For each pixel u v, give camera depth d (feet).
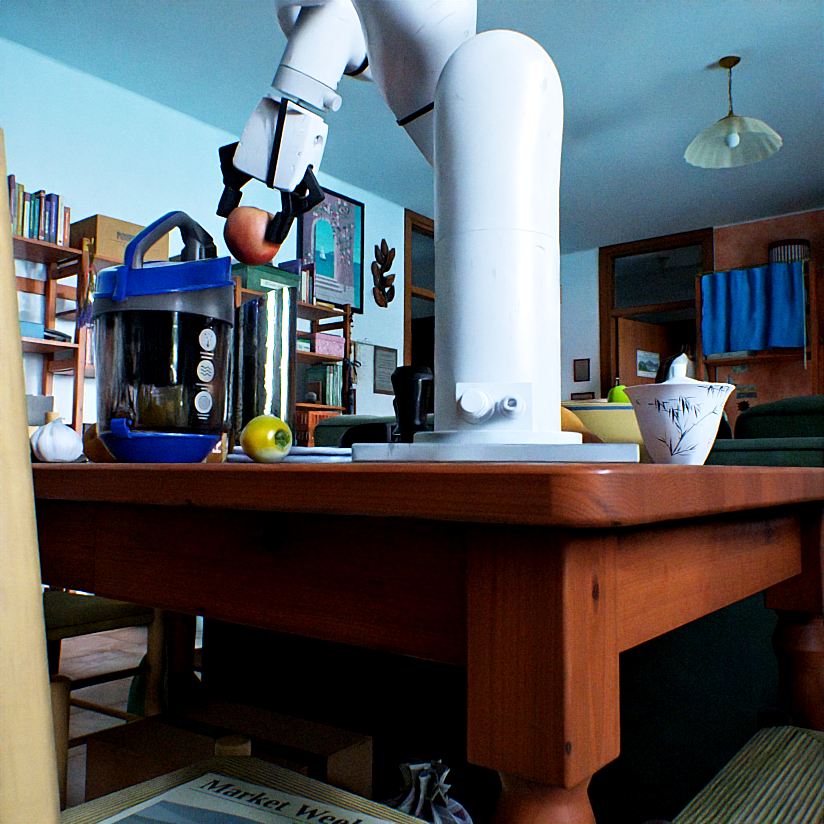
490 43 1.837
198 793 2.207
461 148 1.862
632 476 1.283
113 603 5.477
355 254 17.899
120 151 13.377
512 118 1.831
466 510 1.356
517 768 1.415
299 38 3.088
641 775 4.001
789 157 16.251
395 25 1.951
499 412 1.782
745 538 2.502
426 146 2.303
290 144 3.185
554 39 11.840
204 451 3.169
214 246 3.540
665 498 1.396
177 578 2.183
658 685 3.976
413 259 24.322
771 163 16.573
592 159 16.411
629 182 17.712
